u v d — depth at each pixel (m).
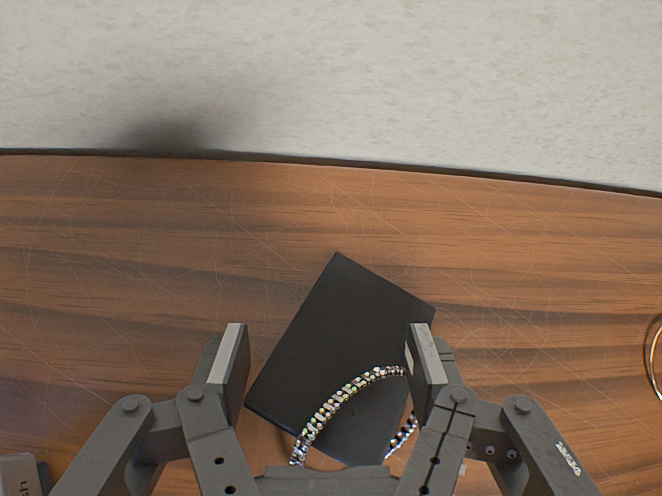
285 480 0.096
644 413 0.189
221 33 0.163
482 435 0.116
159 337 0.183
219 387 0.129
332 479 0.096
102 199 0.204
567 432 0.183
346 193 0.218
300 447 0.140
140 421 0.110
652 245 0.228
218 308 0.190
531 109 0.201
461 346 0.194
